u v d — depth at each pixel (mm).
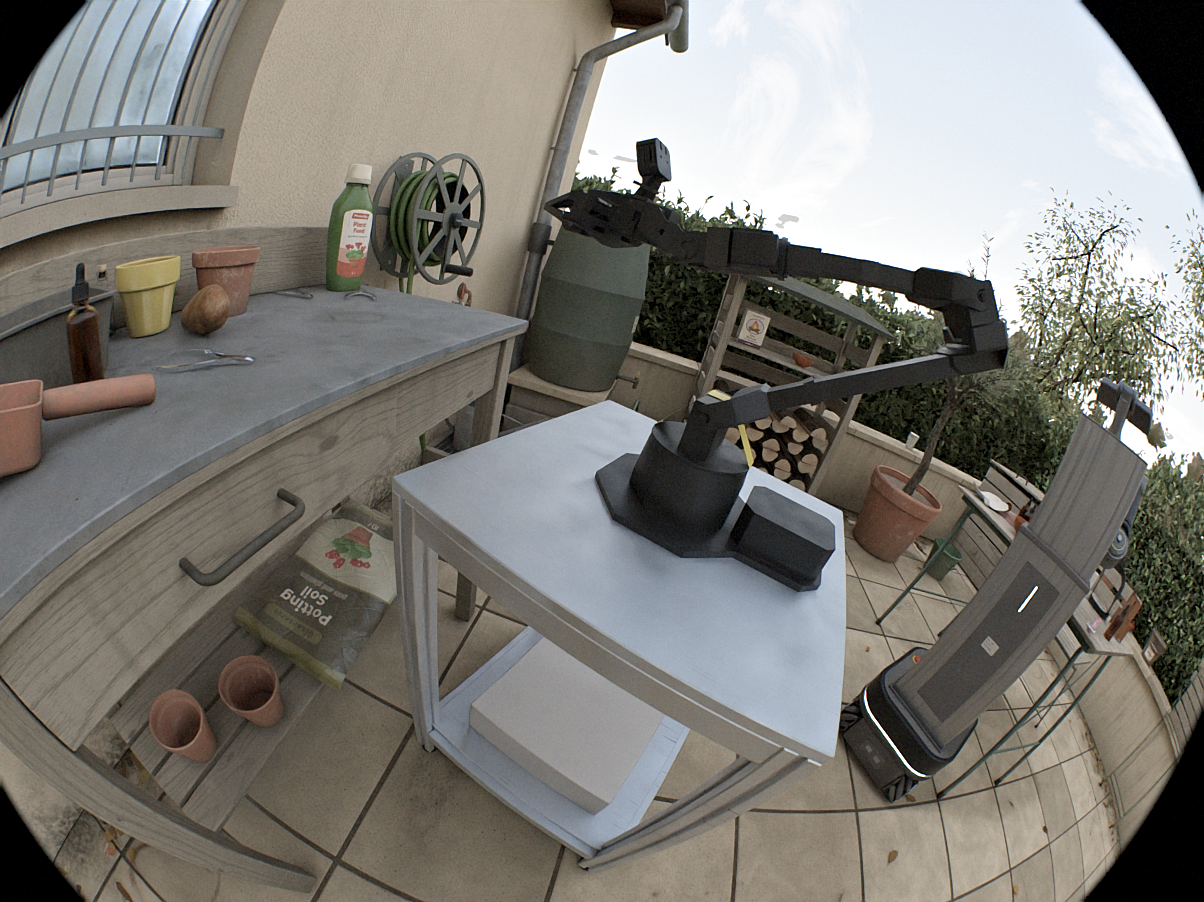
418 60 698
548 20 1085
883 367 324
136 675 132
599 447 582
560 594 319
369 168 600
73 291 123
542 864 541
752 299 2498
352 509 896
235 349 331
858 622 1418
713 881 526
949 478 2151
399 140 824
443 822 576
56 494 94
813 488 2016
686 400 2413
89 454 132
